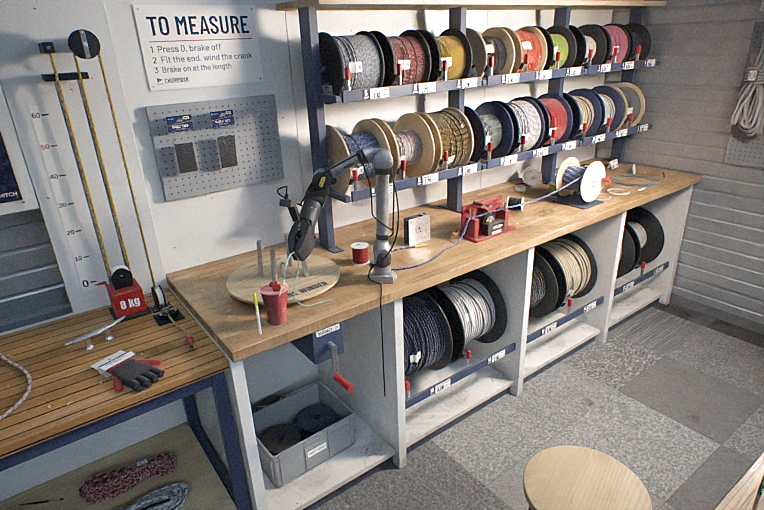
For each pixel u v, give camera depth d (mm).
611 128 3202
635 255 3234
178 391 1545
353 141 2143
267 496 2031
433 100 2630
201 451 2114
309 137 2270
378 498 2105
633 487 1354
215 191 2057
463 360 2833
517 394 2657
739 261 3102
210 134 1979
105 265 1818
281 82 2119
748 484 1035
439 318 2359
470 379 2674
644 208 3430
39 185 1701
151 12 1762
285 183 2267
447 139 2340
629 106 3187
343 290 1868
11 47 1554
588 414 2518
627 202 2687
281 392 2601
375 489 2148
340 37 1997
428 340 2304
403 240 2309
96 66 1698
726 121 2962
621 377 2776
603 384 2727
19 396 1444
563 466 1429
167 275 2053
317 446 2133
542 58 2597
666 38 3102
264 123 2095
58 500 1904
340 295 1833
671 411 2515
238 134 2045
